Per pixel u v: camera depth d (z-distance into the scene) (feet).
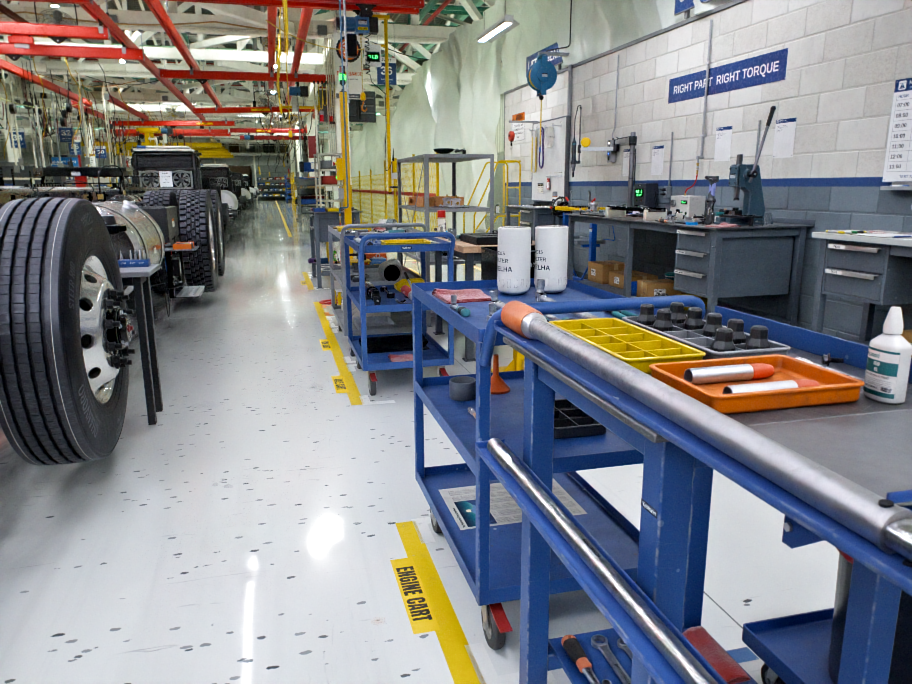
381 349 14.502
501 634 5.893
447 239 17.228
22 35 35.598
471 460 5.706
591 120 27.089
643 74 23.195
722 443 2.527
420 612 6.594
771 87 17.405
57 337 7.608
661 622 2.852
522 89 34.101
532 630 4.940
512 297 7.335
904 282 12.802
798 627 5.672
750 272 16.462
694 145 20.669
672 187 21.927
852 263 13.374
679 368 3.593
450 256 12.954
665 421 2.963
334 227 18.798
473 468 5.660
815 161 16.155
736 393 3.061
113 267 10.023
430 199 20.973
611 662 4.867
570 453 6.004
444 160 21.067
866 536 1.936
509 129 36.272
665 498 3.063
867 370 3.293
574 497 7.672
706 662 2.710
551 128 30.101
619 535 6.840
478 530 5.622
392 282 16.135
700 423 2.659
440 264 18.446
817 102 15.994
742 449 2.422
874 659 3.600
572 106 28.683
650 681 3.265
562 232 7.368
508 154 36.659
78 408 8.004
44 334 7.606
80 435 8.171
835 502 2.028
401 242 13.017
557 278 7.458
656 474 3.073
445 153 20.469
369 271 18.710
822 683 5.042
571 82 28.553
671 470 3.039
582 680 4.736
